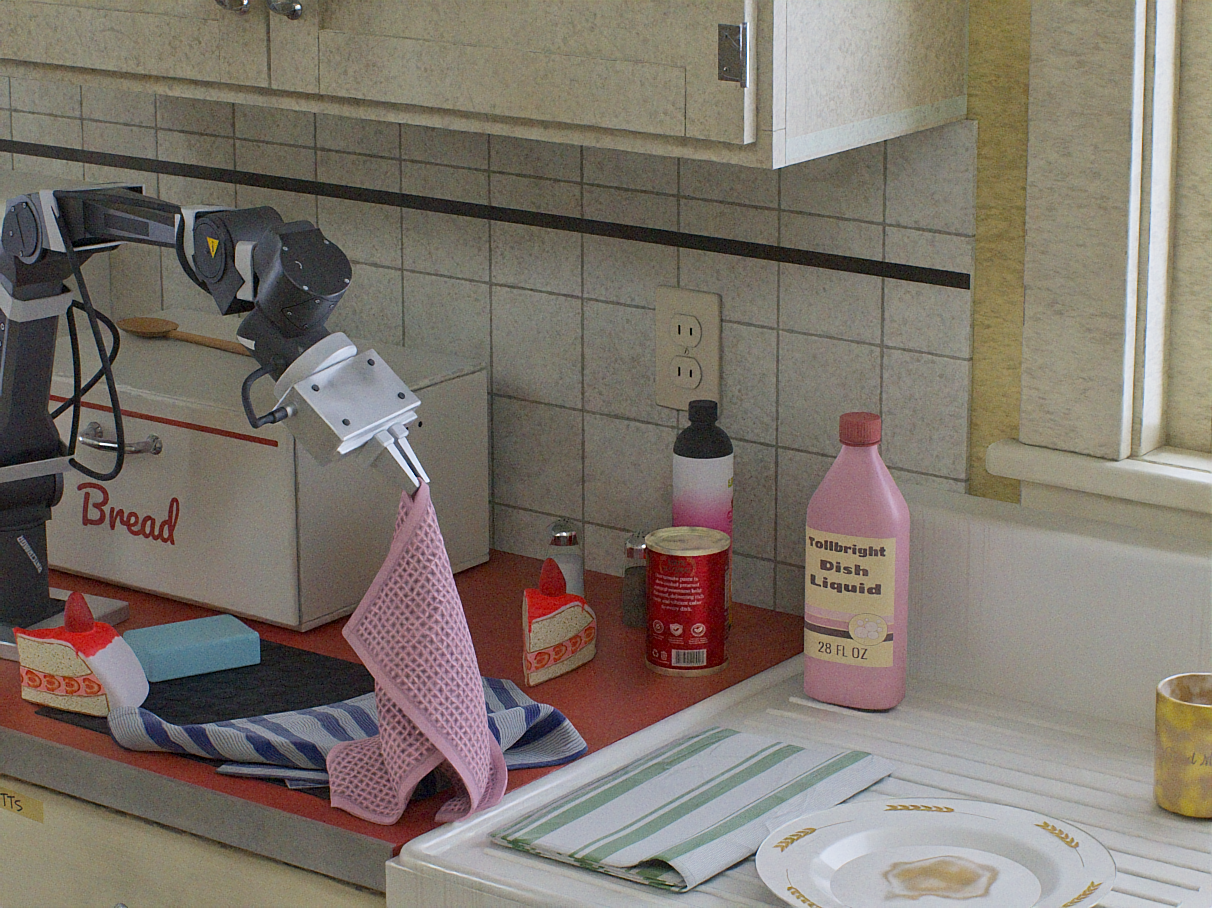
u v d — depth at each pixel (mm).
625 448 3004
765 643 2851
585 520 3051
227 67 2776
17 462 2828
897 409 2814
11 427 2804
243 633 2782
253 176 3211
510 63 2590
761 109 2479
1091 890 2265
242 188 3225
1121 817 2461
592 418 3020
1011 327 2736
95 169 3346
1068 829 2374
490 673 2777
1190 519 2650
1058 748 2608
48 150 3380
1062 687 2693
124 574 2977
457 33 2626
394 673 2404
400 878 2383
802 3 2483
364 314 3163
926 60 2646
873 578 2657
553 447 3056
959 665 2751
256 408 2859
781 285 2859
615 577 3039
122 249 3347
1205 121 2641
